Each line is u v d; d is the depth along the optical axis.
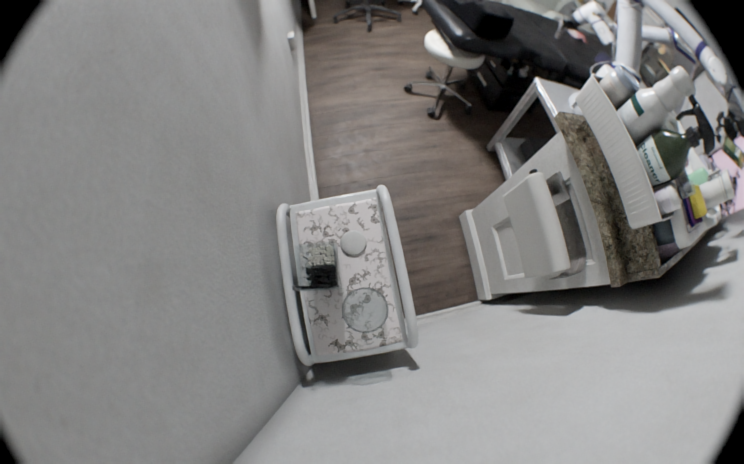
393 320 0.536
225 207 0.356
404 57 1.594
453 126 1.460
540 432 0.166
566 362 0.289
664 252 0.359
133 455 0.084
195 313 0.237
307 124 1.449
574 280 0.567
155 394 0.140
